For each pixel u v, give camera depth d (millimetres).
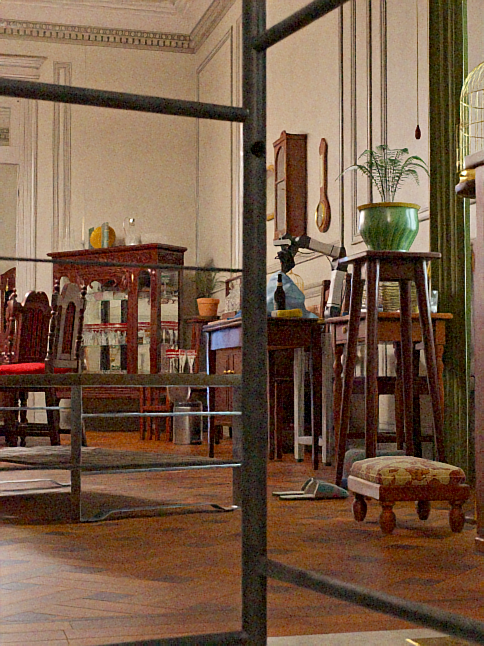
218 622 1944
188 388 8155
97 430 10494
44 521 3401
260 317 1266
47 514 3587
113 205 10696
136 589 2260
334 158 7015
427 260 4254
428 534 3107
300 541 2964
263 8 1289
